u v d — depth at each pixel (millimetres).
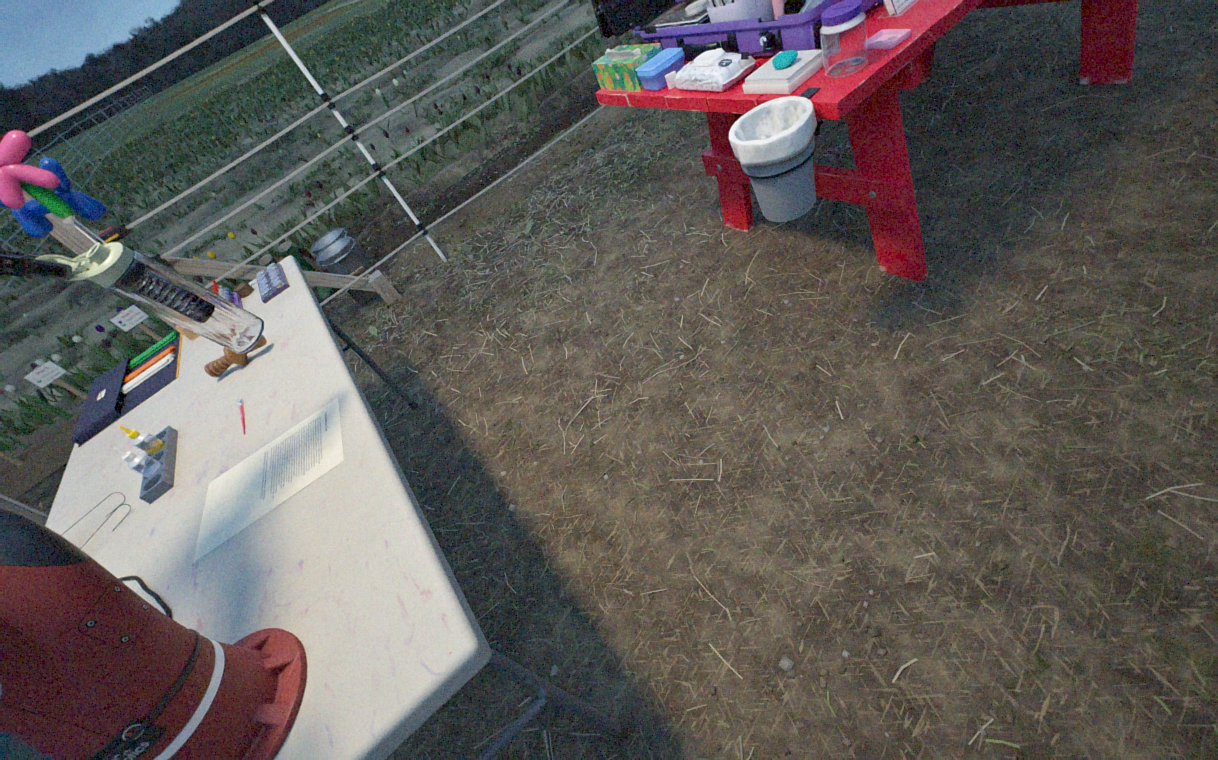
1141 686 895
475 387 2218
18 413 3903
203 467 1104
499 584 1528
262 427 1119
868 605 1131
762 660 1140
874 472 1317
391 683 599
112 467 1281
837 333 1654
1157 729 856
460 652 591
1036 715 921
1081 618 982
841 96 1090
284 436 1056
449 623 621
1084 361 1296
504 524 1668
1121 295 1371
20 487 3366
